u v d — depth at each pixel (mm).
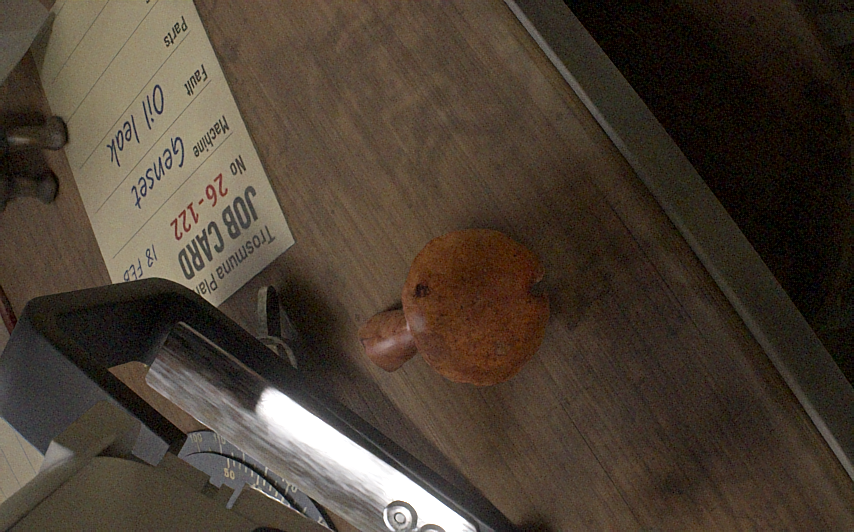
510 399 259
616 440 240
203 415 269
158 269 354
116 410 83
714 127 521
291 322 312
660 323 227
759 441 214
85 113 375
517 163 248
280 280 312
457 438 273
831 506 205
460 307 230
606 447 242
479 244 237
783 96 493
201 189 331
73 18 373
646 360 231
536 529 260
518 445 260
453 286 230
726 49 510
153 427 207
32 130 376
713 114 520
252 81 308
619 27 550
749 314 217
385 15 269
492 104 250
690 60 524
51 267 412
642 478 236
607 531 245
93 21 363
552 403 251
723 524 223
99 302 243
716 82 516
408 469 264
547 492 255
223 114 318
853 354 934
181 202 339
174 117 336
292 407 264
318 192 296
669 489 231
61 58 382
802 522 210
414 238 273
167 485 68
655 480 234
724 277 221
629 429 237
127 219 364
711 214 237
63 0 376
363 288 289
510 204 251
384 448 266
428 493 260
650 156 236
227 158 320
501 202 252
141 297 261
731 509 221
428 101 263
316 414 265
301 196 301
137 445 207
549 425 252
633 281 231
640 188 228
